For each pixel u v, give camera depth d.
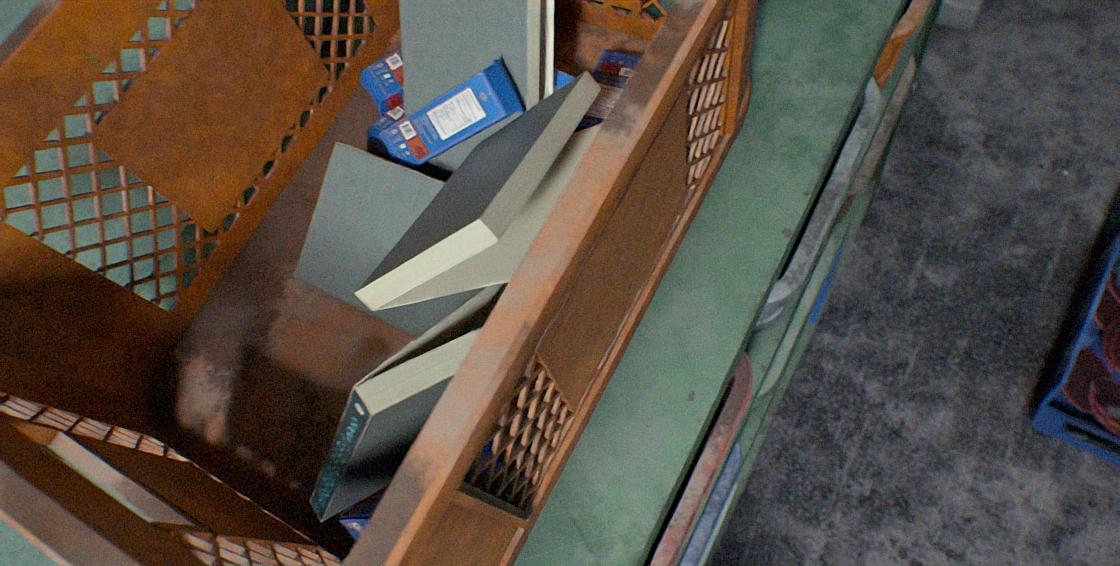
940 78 1.902
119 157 0.503
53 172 0.470
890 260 1.732
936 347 1.634
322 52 0.716
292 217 0.628
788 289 0.734
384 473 0.453
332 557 0.483
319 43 0.618
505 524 0.446
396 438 0.399
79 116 0.565
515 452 0.411
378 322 0.573
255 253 0.620
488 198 0.390
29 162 0.455
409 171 0.549
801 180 0.571
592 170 0.325
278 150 0.621
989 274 1.677
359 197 0.565
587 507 0.501
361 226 0.564
